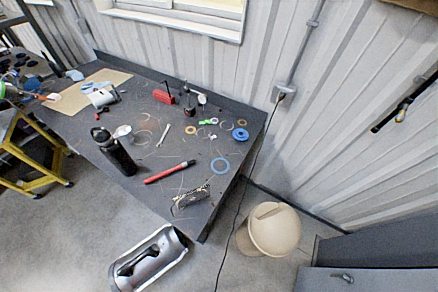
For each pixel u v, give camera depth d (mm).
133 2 997
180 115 965
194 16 858
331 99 694
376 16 449
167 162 741
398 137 646
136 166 689
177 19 909
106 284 1032
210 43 796
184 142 828
